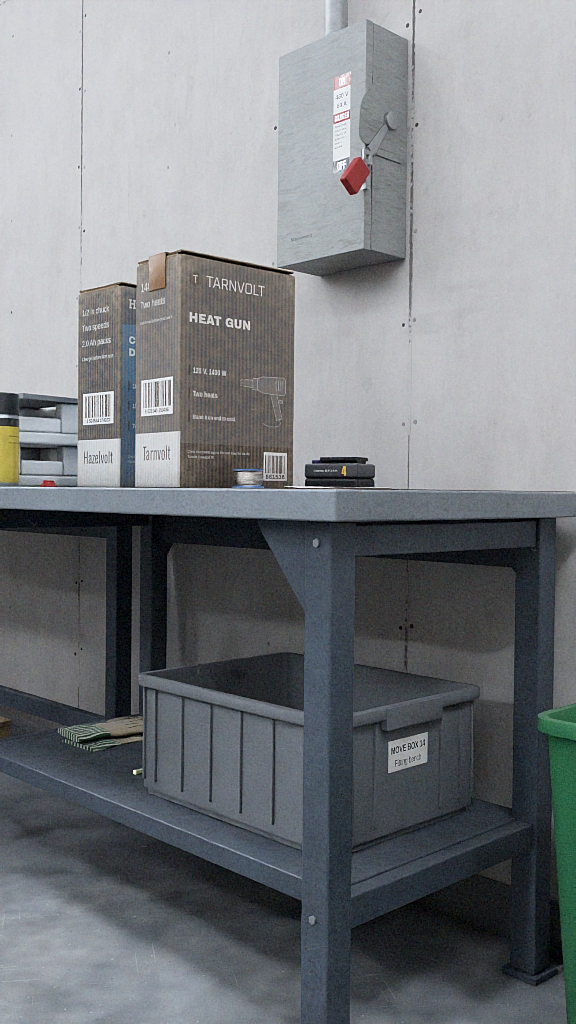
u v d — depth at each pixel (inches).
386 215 77.98
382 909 55.88
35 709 113.52
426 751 64.97
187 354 62.05
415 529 57.22
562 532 69.79
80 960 69.00
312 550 52.89
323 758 52.39
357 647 83.68
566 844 53.47
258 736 63.17
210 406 63.29
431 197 77.85
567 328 69.42
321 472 73.32
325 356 86.15
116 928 74.09
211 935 73.08
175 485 62.16
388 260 80.34
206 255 62.90
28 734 89.22
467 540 60.73
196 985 65.68
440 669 77.48
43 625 120.14
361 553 54.04
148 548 97.15
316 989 52.86
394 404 80.64
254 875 59.51
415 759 64.19
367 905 54.99
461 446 75.94
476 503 58.08
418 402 78.89
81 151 113.58
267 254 91.35
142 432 64.95
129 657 102.40
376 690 74.91
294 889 57.06
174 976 66.87
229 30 94.99
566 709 56.12
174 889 81.43
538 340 71.08
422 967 68.49
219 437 63.81
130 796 71.38
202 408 62.89
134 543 106.58
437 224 77.45
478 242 74.72
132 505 62.26
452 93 76.35
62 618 117.04
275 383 66.77
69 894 80.21
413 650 79.39
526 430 71.83
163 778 70.35
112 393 74.11
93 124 111.77
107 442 74.59
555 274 70.07
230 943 71.82
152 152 103.88
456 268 76.18
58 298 117.27
